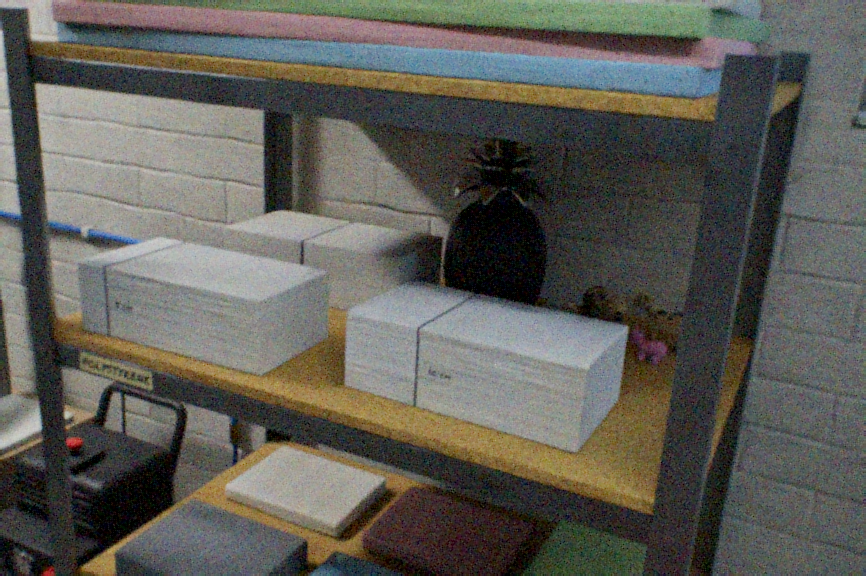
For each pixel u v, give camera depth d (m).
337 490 1.514
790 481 1.320
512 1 0.766
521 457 0.875
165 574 1.238
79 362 1.133
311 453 1.697
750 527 1.369
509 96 0.768
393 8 0.823
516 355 0.892
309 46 0.878
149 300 1.079
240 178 1.657
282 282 1.075
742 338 1.265
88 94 1.782
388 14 0.827
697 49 0.722
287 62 0.896
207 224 1.726
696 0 0.718
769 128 1.183
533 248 1.203
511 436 0.918
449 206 1.466
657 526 0.806
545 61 0.770
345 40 0.858
